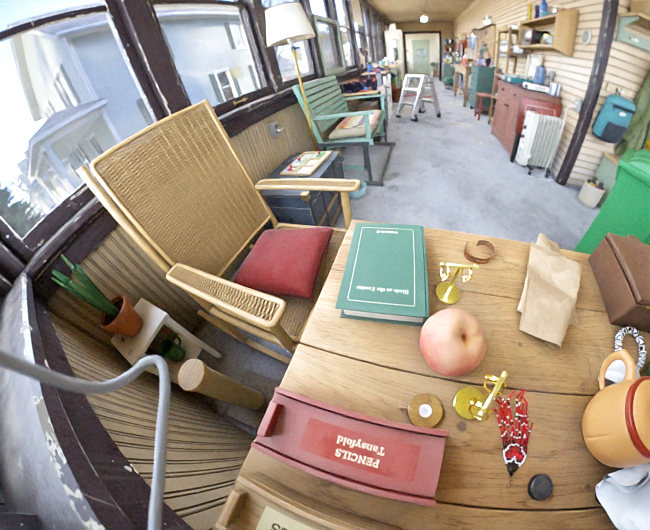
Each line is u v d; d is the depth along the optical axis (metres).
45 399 0.119
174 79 0.797
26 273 0.396
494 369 0.226
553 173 1.604
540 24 1.128
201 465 0.317
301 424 0.204
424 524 0.132
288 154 1.893
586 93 0.904
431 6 3.766
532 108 1.344
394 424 0.184
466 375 0.232
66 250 0.543
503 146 2.142
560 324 0.210
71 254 0.565
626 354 0.119
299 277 0.712
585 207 1.257
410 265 0.331
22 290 0.296
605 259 0.227
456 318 0.211
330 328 0.320
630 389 0.089
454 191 1.692
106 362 0.543
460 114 3.343
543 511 0.096
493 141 2.340
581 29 0.677
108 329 0.603
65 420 0.120
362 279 0.332
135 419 0.337
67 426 0.115
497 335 0.253
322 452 0.181
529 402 0.183
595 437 0.102
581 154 1.224
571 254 0.297
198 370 0.556
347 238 0.444
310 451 0.183
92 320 0.666
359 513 0.154
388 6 3.946
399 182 1.917
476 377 0.227
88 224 0.608
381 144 2.605
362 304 0.303
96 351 0.561
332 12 2.114
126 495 0.119
